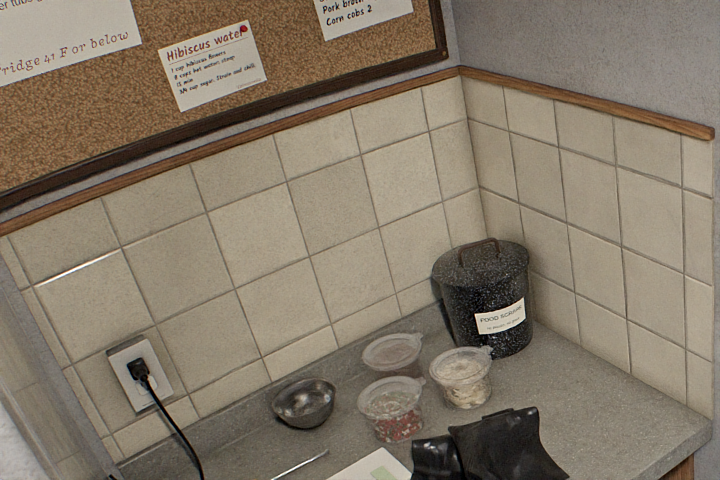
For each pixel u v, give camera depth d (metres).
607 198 1.304
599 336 1.527
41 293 1.034
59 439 0.732
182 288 1.207
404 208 1.474
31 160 0.949
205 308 1.252
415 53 1.345
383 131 1.370
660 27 1.049
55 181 0.981
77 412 1.151
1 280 0.987
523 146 1.404
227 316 1.289
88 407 1.156
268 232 1.285
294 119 1.230
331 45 1.223
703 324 1.284
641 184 1.226
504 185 1.512
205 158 1.150
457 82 1.440
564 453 1.337
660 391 1.467
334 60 1.238
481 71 1.379
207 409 1.327
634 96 1.152
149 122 1.057
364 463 1.290
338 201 1.362
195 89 1.088
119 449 1.224
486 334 1.520
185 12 1.027
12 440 0.475
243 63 1.126
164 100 1.060
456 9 1.361
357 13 1.230
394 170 1.422
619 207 1.293
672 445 1.346
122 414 1.206
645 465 1.307
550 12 1.190
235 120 1.150
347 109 1.299
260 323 1.343
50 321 1.059
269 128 1.204
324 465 1.324
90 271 1.080
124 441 1.226
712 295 1.238
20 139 0.926
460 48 1.411
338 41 1.229
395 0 1.269
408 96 1.377
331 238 1.383
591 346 1.566
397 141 1.400
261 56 1.144
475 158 1.542
